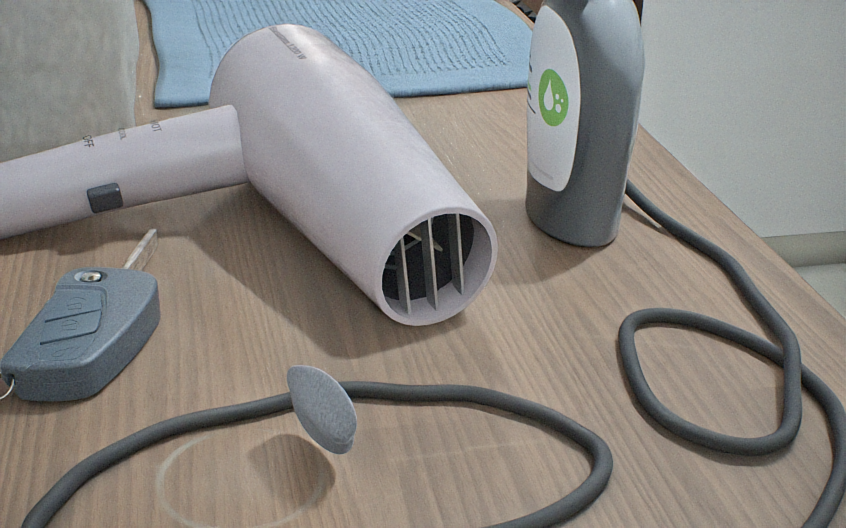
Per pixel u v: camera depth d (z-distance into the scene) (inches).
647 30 80.49
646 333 17.77
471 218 17.86
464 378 16.52
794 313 18.43
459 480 14.45
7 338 17.19
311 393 14.26
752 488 14.44
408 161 17.65
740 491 14.39
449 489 14.28
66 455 14.71
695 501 14.19
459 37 31.22
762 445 14.81
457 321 17.95
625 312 18.33
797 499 14.27
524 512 13.93
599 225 19.97
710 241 20.70
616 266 19.74
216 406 15.75
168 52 29.21
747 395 16.30
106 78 27.92
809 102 85.97
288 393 15.66
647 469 14.74
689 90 83.39
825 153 88.41
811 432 15.54
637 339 17.60
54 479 14.27
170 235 20.40
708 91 83.76
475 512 13.91
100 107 26.11
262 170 19.56
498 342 17.43
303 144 18.61
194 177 20.14
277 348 17.12
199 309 18.10
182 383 16.23
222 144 20.06
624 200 22.21
